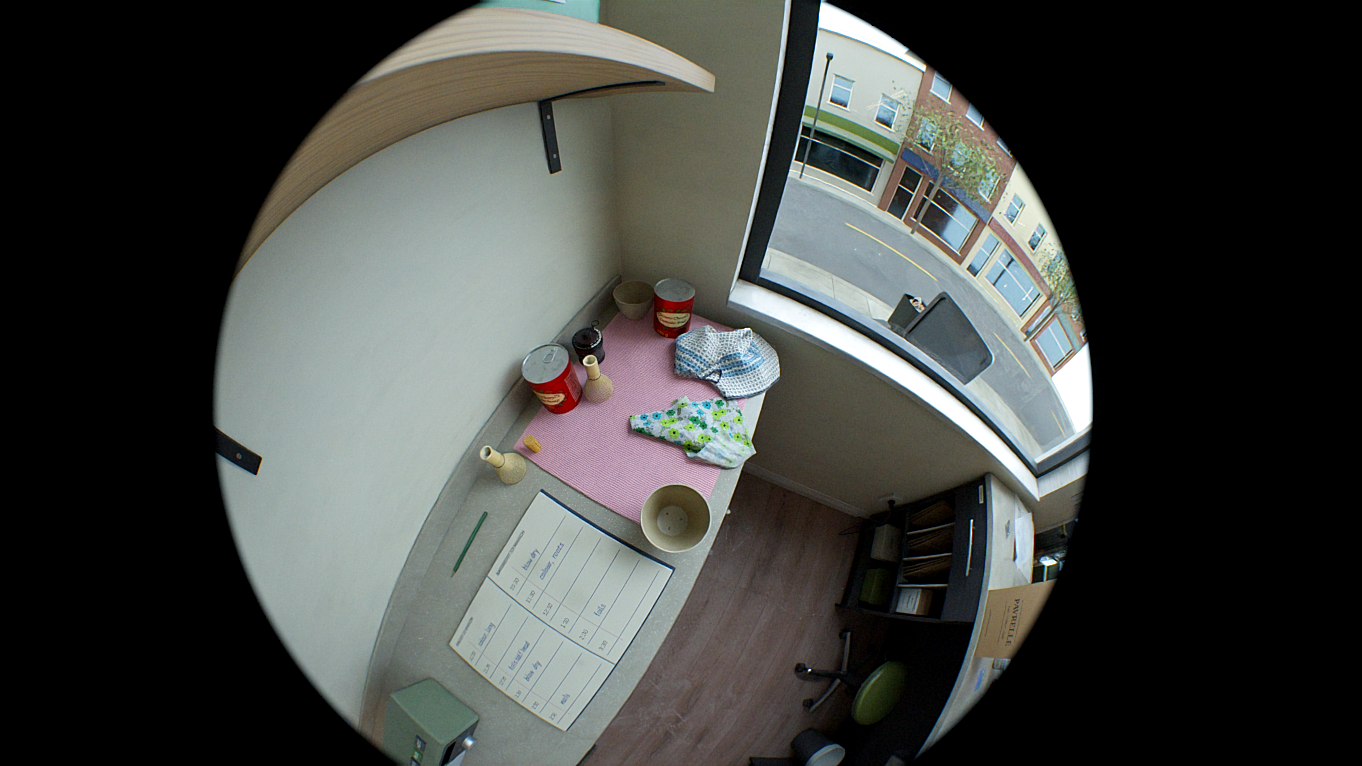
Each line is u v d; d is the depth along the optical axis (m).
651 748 0.558
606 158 0.366
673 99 0.241
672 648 0.896
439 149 0.130
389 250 0.153
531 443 0.420
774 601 0.991
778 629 0.911
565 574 0.344
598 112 0.268
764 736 0.550
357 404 0.179
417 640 0.240
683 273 0.579
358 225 0.104
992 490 0.352
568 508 0.407
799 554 1.104
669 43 0.139
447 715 0.133
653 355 0.564
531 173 0.262
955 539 0.443
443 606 0.294
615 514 0.407
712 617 0.973
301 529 0.096
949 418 0.412
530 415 0.495
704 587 1.052
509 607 0.306
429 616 0.276
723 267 0.517
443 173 0.156
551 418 0.488
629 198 0.458
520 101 0.147
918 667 0.379
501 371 0.417
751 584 1.047
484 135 0.162
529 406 0.505
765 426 0.941
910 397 0.463
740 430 0.477
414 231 0.169
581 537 0.375
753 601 1.002
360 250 0.121
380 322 0.181
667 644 0.907
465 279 0.271
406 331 0.220
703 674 0.814
